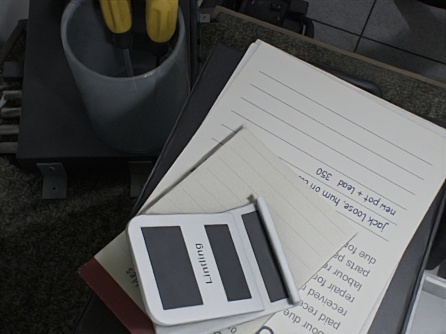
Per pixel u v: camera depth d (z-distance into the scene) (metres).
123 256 0.457
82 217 0.728
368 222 0.476
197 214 0.443
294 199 0.473
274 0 1.441
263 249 0.453
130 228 0.405
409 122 0.505
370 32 1.764
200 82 0.522
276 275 0.446
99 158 0.707
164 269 0.404
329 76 0.523
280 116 0.506
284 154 0.495
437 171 0.490
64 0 0.776
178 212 0.469
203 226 0.441
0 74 0.793
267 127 0.503
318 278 0.460
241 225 0.460
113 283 0.450
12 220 0.726
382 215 0.478
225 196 0.473
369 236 0.472
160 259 0.406
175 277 0.406
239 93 0.514
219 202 0.472
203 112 0.512
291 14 1.414
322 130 0.502
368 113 0.508
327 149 0.496
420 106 0.780
